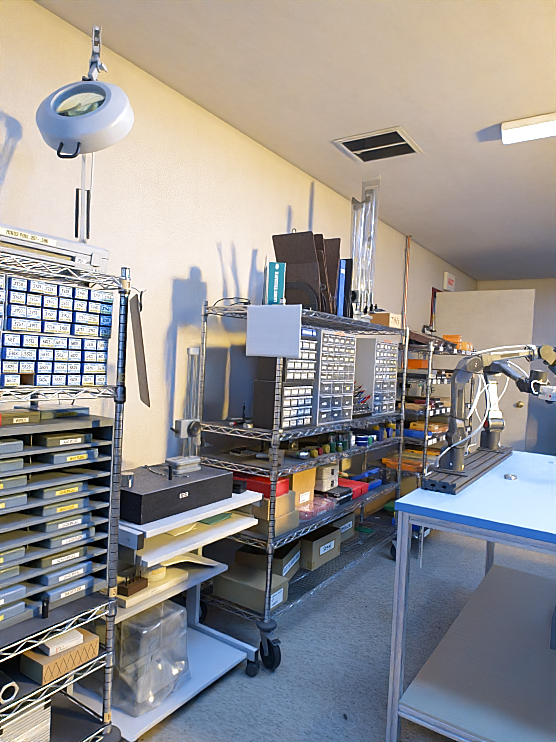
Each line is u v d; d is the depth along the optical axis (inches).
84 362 57.32
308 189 136.18
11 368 48.95
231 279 112.07
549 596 97.80
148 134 91.07
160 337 96.01
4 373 48.69
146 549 67.42
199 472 78.24
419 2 69.25
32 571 55.08
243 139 112.85
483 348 214.61
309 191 136.64
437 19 72.47
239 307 90.33
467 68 83.96
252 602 89.76
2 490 51.89
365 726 73.32
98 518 61.97
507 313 209.30
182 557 81.74
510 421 208.27
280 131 110.63
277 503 90.15
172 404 99.50
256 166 117.19
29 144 73.47
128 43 81.71
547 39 75.64
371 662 89.08
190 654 82.80
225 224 109.45
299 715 74.91
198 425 79.92
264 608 88.39
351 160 124.60
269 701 77.65
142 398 62.54
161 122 93.38
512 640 81.21
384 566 131.60
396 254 188.96
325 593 114.66
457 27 73.96
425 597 115.13
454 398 76.56
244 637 95.03
